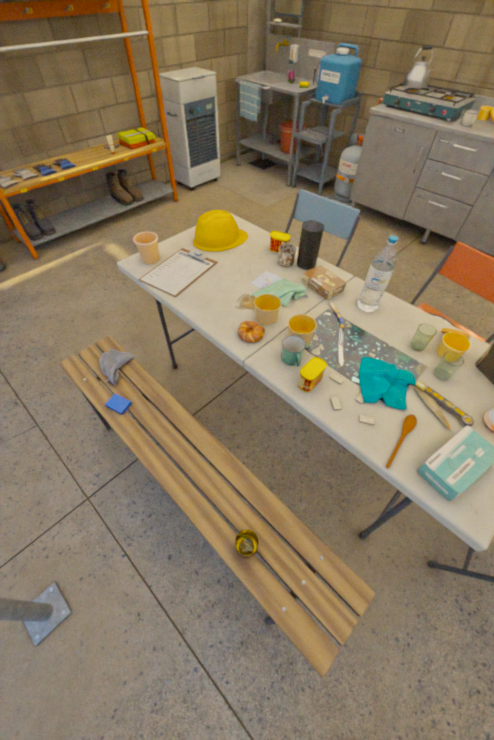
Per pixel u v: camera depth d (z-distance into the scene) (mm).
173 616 1355
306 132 3397
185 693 1215
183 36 3184
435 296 2638
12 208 2849
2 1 2284
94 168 2848
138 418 1417
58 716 1177
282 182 3937
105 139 3200
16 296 2603
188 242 1743
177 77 3038
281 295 1423
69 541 1525
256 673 1250
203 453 1320
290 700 1206
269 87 3364
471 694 1220
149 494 1659
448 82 2908
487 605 1386
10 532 1547
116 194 3273
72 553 1494
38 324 2410
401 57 3036
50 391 2043
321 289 1451
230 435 1865
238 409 1972
